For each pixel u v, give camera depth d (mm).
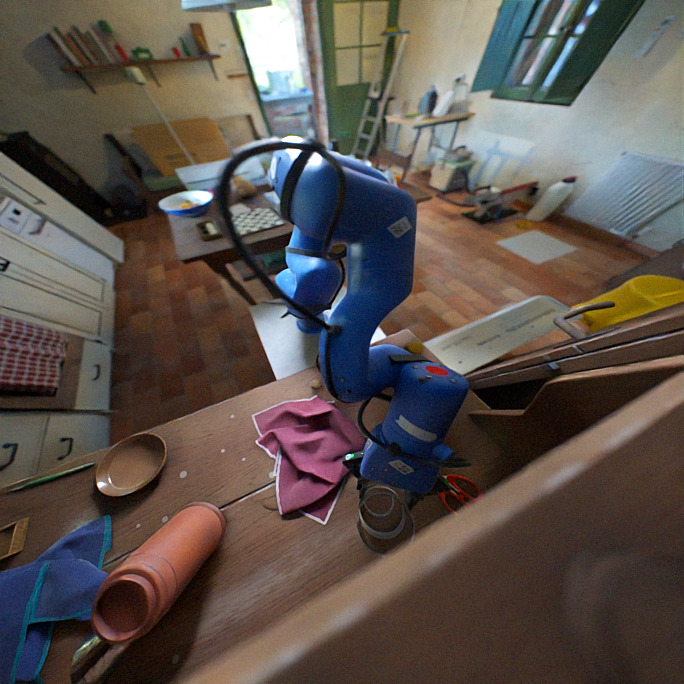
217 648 281
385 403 458
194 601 306
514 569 76
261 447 413
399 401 245
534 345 1417
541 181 2220
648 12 1350
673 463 92
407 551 88
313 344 725
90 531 349
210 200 1183
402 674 65
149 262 2183
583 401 207
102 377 1294
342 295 857
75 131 2381
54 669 277
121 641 219
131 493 363
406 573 78
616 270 1803
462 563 78
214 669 75
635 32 1416
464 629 69
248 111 2783
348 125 3237
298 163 194
